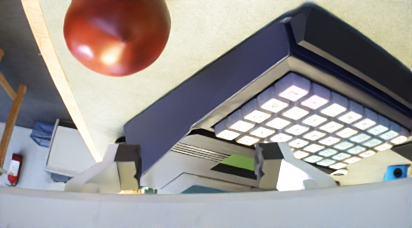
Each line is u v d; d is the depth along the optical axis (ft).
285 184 0.472
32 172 12.310
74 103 1.239
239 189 1.283
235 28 0.696
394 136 0.848
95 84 1.048
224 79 0.782
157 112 1.093
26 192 0.338
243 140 0.898
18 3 5.002
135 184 0.477
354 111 0.733
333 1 0.566
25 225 0.289
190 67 0.878
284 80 0.675
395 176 1.499
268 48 0.657
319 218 0.315
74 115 1.372
